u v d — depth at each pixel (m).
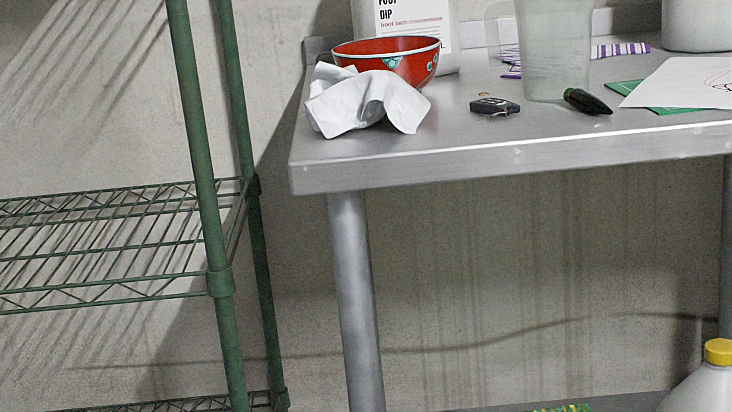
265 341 1.704
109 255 1.680
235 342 1.243
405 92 1.074
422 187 1.651
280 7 1.544
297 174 1.002
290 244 1.681
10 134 1.603
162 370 1.758
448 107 1.169
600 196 1.665
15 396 1.768
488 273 1.708
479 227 1.679
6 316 1.714
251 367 1.760
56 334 1.728
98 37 1.553
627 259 1.706
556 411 1.698
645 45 1.410
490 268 1.705
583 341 1.758
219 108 1.597
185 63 1.116
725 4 1.297
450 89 1.267
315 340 1.745
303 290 1.711
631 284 1.722
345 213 1.054
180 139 1.613
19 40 1.552
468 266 1.703
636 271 1.714
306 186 1.007
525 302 1.729
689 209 1.677
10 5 1.533
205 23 1.549
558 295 1.726
